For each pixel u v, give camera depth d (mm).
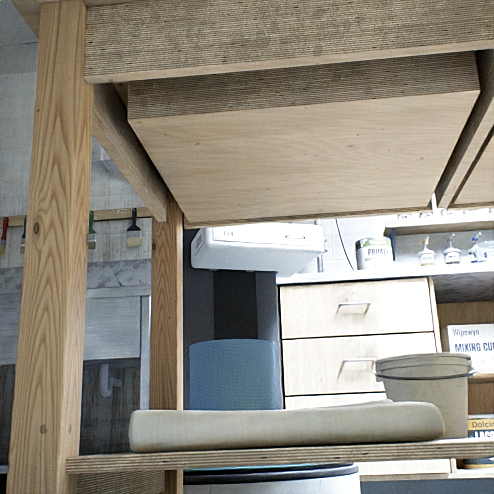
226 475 1324
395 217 3314
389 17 848
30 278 774
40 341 750
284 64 856
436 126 1071
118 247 3415
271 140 1096
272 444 752
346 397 2476
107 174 3546
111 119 1068
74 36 869
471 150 1139
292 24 860
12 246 3475
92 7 899
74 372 767
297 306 2597
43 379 737
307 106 989
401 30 841
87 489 855
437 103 997
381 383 2478
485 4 839
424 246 3099
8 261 3452
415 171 1250
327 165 1205
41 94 848
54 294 765
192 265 1765
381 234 3295
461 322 3105
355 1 860
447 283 2728
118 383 3054
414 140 1118
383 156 1177
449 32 833
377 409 763
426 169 1242
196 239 1707
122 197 3497
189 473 1349
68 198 800
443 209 3187
